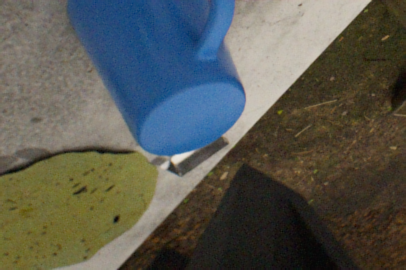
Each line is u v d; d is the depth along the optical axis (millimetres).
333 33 601
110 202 607
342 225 3384
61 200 564
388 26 2151
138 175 601
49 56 441
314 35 587
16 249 583
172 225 2409
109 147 551
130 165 585
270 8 526
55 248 615
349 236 3591
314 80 2160
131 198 625
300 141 2429
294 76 620
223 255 55
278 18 541
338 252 76
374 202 3383
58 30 428
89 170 549
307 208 84
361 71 2277
